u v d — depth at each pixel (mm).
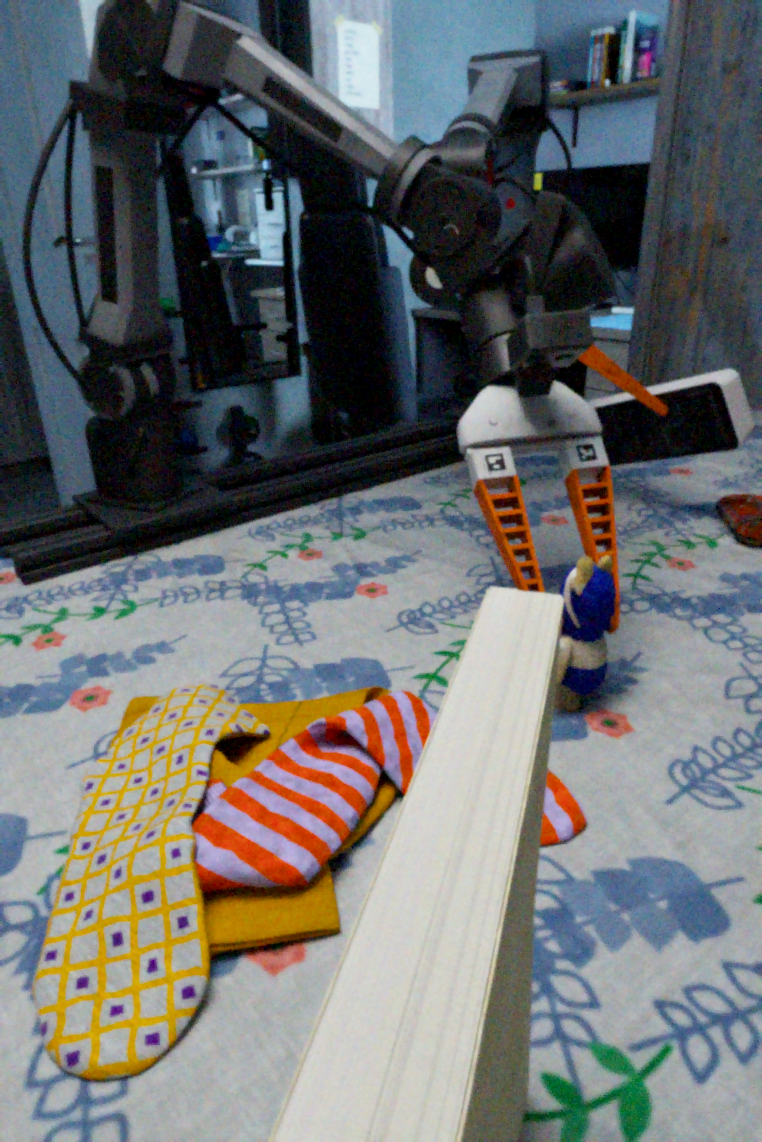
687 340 1265
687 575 657
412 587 647
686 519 777
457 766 124
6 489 3237
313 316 2098
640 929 332
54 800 416
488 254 515
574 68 2607
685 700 488
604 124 2581
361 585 653
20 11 1357
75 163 1356
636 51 2294
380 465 888
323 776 389
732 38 1075
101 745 459
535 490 869
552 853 373
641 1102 267
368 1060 80
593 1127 260
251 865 334
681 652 542
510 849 107
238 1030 294
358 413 2112
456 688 144
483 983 88
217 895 340
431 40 2437
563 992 306
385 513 812
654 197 1214
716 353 1232
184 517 745
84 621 605
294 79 525
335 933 334
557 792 403
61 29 1234
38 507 3017
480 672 149
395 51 2370
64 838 390
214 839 343
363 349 1978
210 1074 279
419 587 647
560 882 357
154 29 525
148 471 729
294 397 2567
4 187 1745
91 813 387
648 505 816
